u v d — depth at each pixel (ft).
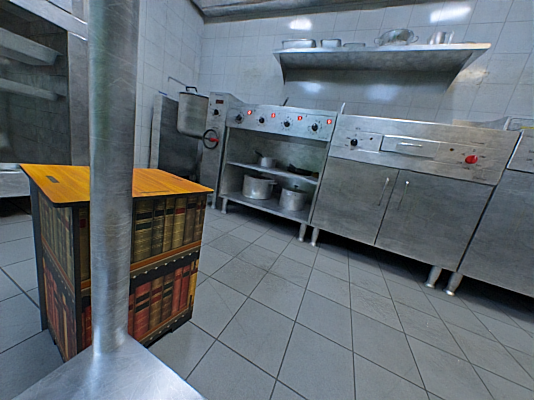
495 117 4.461
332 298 2.680
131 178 0.803
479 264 3.038
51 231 1.203
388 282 3.393
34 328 1.582
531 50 4.118
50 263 1.308
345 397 1.538
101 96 0.656
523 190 2.742
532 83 4.170
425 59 4.389
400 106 5.158
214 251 3.263
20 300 1.786
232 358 1.656
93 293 0.831
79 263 0.992
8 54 2.980
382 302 2.811
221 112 4.808
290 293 2.610
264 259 3.328
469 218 3.018
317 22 5.715
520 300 3.705
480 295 3.588
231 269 2.870
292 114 3.905
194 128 5.516
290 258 3.539
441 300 3.167
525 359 2.290
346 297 2.761
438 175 3.087
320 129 3.722
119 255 0.829
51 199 0.863
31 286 1.948
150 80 6.017
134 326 1.409
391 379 1.749
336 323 2.259
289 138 5.108
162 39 6.035
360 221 3.666
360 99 5.513
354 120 3.467
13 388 1.224
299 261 3.497
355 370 1.764
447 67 4.514
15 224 2.905
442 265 3.233
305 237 4.685
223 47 7.072
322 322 2.232
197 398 0.812
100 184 0.723
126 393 0.783
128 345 0.957
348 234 3.784
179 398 0.800
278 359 1.724
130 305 1.336
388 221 3.476
